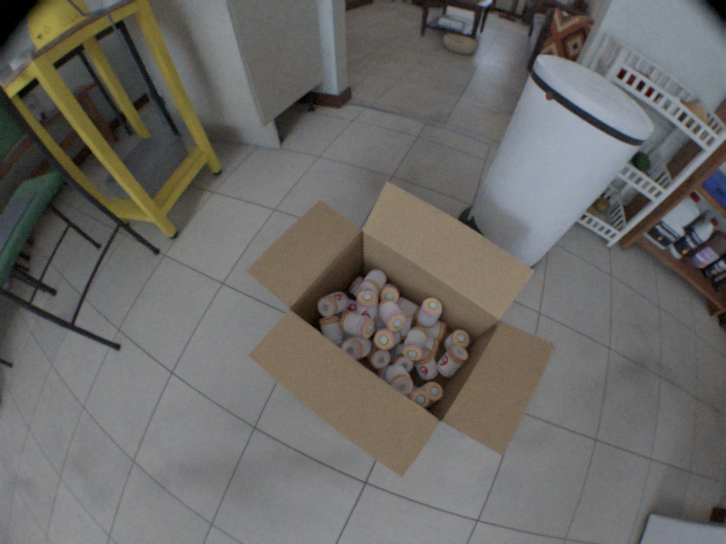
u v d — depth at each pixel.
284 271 0.580
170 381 0.703
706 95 0.351
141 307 0.784
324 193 0.958
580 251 0.911
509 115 1.253
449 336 0.721
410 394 0.599
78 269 0.840
